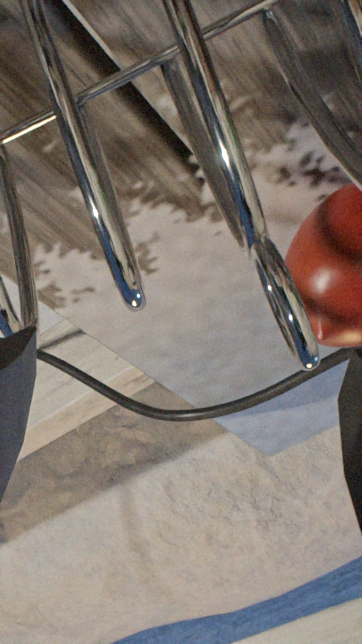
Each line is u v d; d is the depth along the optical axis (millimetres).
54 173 333
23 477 1148
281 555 1149
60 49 291
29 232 357
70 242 366
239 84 316
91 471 1119
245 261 398
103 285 393
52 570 1195
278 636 529
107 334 425
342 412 140
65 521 1156
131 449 1093
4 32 282
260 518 1099
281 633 529
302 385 500
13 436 135
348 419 136
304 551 1147
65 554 1176
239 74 313
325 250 332
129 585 1190
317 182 365
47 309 1086
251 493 1083
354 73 323
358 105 335
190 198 358
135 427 1082
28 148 321
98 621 1255
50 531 1167
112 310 410
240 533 1114
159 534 1133
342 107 335
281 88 321
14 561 1205
